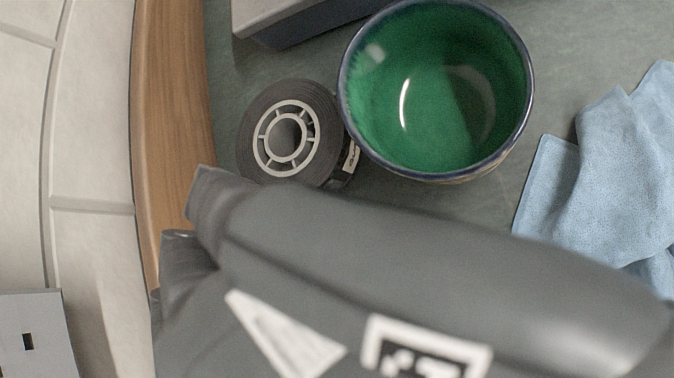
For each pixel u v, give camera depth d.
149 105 0.236
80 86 0.196
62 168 0.174
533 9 0.197
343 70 0.173
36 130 0.159
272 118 0.241
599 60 0.177
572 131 0.185
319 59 0.263
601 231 0.153
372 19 0.168
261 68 0.285
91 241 0.183
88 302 0.168
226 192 0.059
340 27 0.258
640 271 0.144
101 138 0.208
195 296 0.053
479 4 0.145
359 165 0.242
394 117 0.217
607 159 0.153
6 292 0.100
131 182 0.226
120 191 0.215
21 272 0.132
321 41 0.263
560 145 0.187
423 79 0.213
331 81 0.257
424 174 0.152
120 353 0.176
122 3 0.244
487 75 0.193
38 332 0.108
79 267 0.170
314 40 0.266
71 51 0.190
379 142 0.194
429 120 0.211
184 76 0.282
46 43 0.169
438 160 0.205
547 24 0.193
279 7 0.207
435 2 0.159
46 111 0.168
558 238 0.167
